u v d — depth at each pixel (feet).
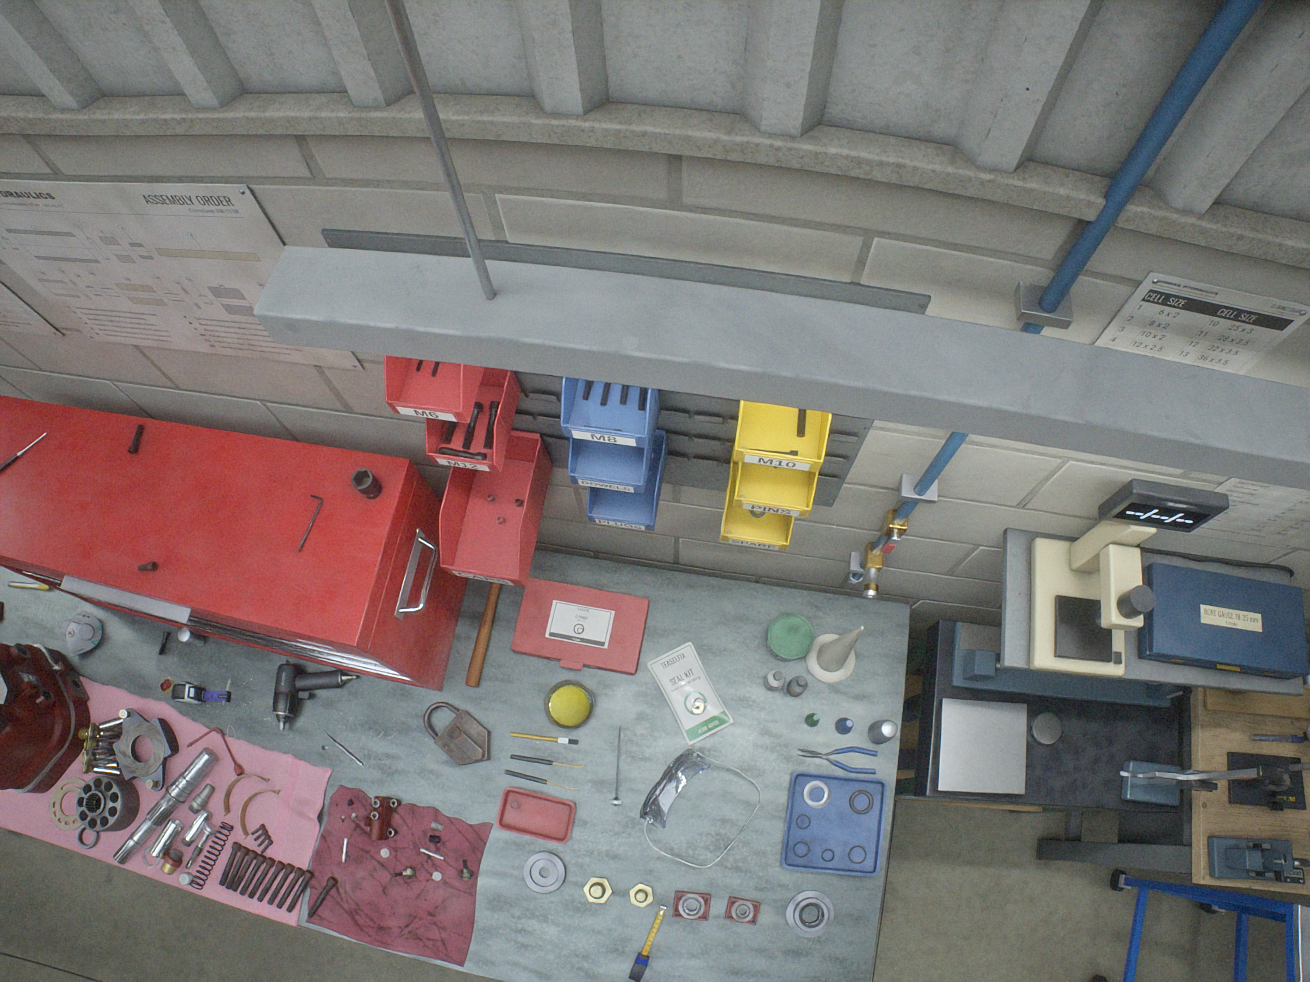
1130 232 2.177
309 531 4.207
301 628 3.983
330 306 1.830
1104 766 5.061
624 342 1.759
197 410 4.880
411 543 4.567
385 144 2.422
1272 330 2.379
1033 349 1.733
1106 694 5.205
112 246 3.143
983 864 7.412
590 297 1.812
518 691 5.443
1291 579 4.409
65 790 5.086
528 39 1.933
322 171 2.582
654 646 5.554
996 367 1.714
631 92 2.115
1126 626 3.577
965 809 7.662
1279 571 4.234
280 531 4.210
